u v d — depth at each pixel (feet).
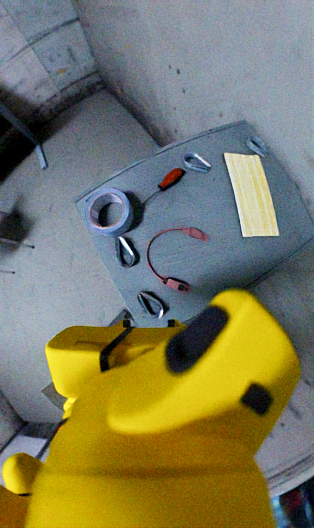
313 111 0.443
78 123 3.547
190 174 1.060
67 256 3.654
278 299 2.184
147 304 1.119
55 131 3.630
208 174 1.047
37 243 3.741
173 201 1.080
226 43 0.454
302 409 1.429
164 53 0.965
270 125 0.845
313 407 1.307
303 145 0.704
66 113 3.583
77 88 3.010
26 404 4.124
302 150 0.740
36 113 3.087
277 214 1.002
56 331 3.763
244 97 0.832
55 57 1.647
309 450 0.746
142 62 1.360
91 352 0.303
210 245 1.066
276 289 2.141
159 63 1.181
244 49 0.417
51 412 3.984
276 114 0.718
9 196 3.842
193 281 1.085
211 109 1.279
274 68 0.406
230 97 0.950
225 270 1.061
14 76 1.522
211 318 0.168
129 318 3.550
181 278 1.092
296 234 0.989
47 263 3.721
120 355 0.327
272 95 0.611
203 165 1.031
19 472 0.365
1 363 4.141
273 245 1.016
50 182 3.664
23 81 1.831
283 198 0.989
